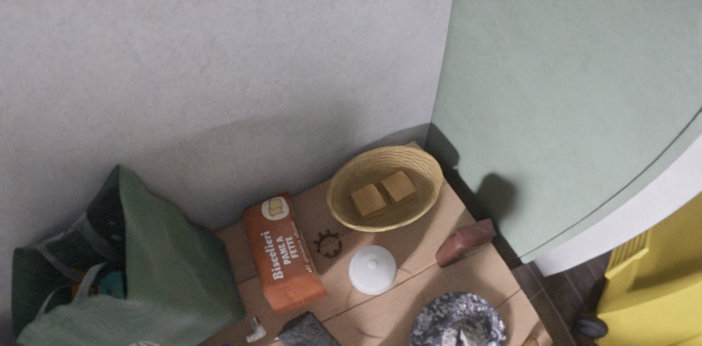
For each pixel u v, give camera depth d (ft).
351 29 1.217
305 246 1.655
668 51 0.373
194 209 1.725
